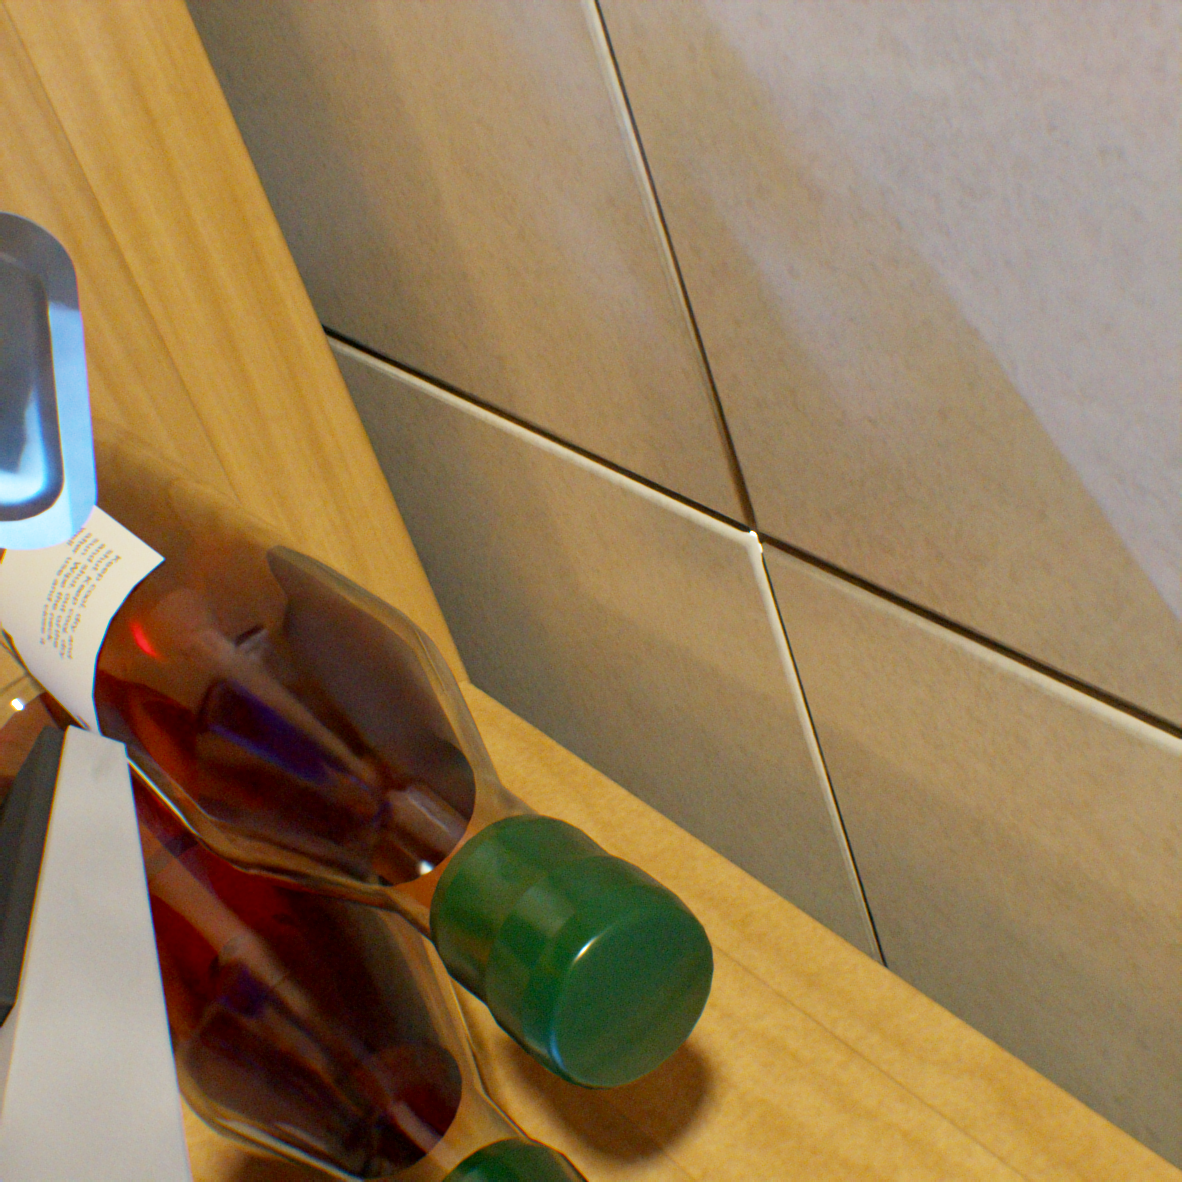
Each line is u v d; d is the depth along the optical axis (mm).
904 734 395
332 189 485
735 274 351
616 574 473
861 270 318
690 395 391
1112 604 313
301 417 485
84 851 165
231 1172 415
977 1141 367
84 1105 146
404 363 511
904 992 401
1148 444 283
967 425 318
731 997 414
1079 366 286
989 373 305
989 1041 385
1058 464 304
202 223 454
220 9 480
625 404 417
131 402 459
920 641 369
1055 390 294
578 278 402
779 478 380
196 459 473
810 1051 396
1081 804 354
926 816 408
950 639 361
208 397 469
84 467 215
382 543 511
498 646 577
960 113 277
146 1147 146
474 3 374
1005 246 285
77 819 168
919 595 361
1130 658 317
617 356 408
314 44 445
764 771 466
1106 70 249
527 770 498
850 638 392
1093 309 277
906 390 327
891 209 302
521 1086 411
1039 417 301
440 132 417
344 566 507
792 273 335
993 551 332
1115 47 246
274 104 485
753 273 346
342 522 502
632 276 383
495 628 570
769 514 392
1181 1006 365
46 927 157
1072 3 248
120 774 175
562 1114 401
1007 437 311
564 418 447
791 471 374
